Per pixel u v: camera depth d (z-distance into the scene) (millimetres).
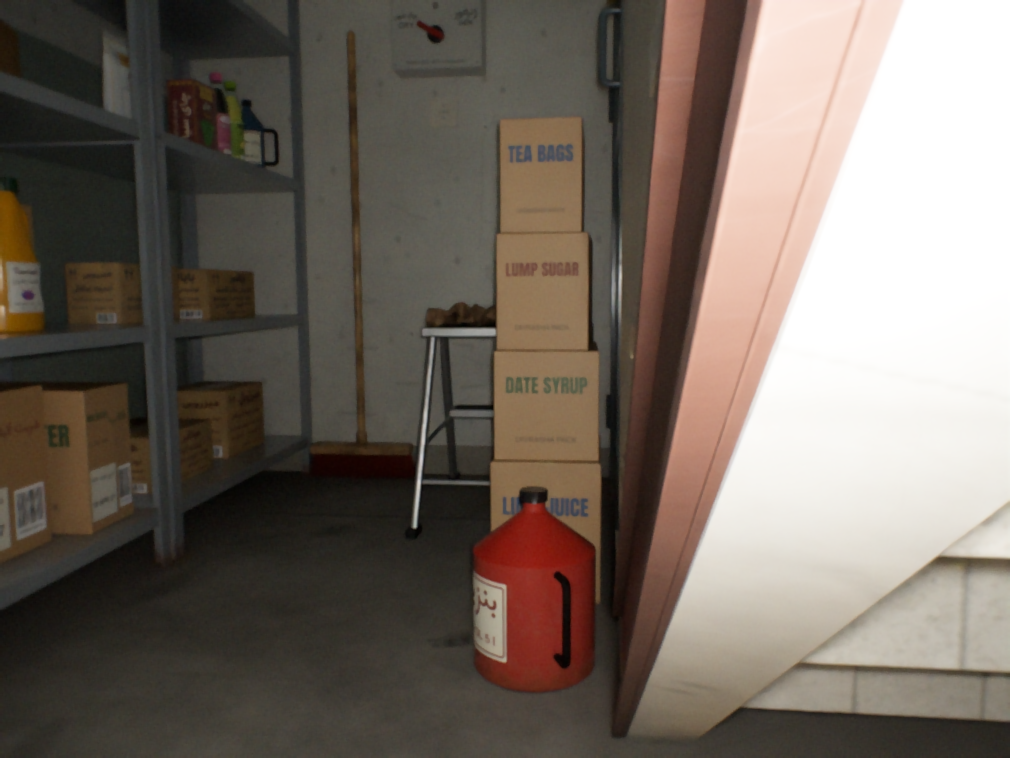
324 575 1628
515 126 1430
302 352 2517
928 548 273
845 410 188
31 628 1377
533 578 1123
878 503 239
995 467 211
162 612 1443
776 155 120
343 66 2442
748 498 242
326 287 2520
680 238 315
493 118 2408
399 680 1186
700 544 287
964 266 138
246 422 2297
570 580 1137
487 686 1166
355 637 1334
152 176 1645
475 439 2517
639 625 416
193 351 2558
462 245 2458
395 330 2510
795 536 270
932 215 127
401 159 2452
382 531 1925
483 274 2460
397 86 2430
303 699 1132
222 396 2174
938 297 146
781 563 299
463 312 1901
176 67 2448
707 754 992
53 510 1504
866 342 161
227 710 1103
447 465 2524
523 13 2366
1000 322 152
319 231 2504
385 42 2420
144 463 1801
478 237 2450
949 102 108
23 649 1296
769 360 174
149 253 1615
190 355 2543
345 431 2563
